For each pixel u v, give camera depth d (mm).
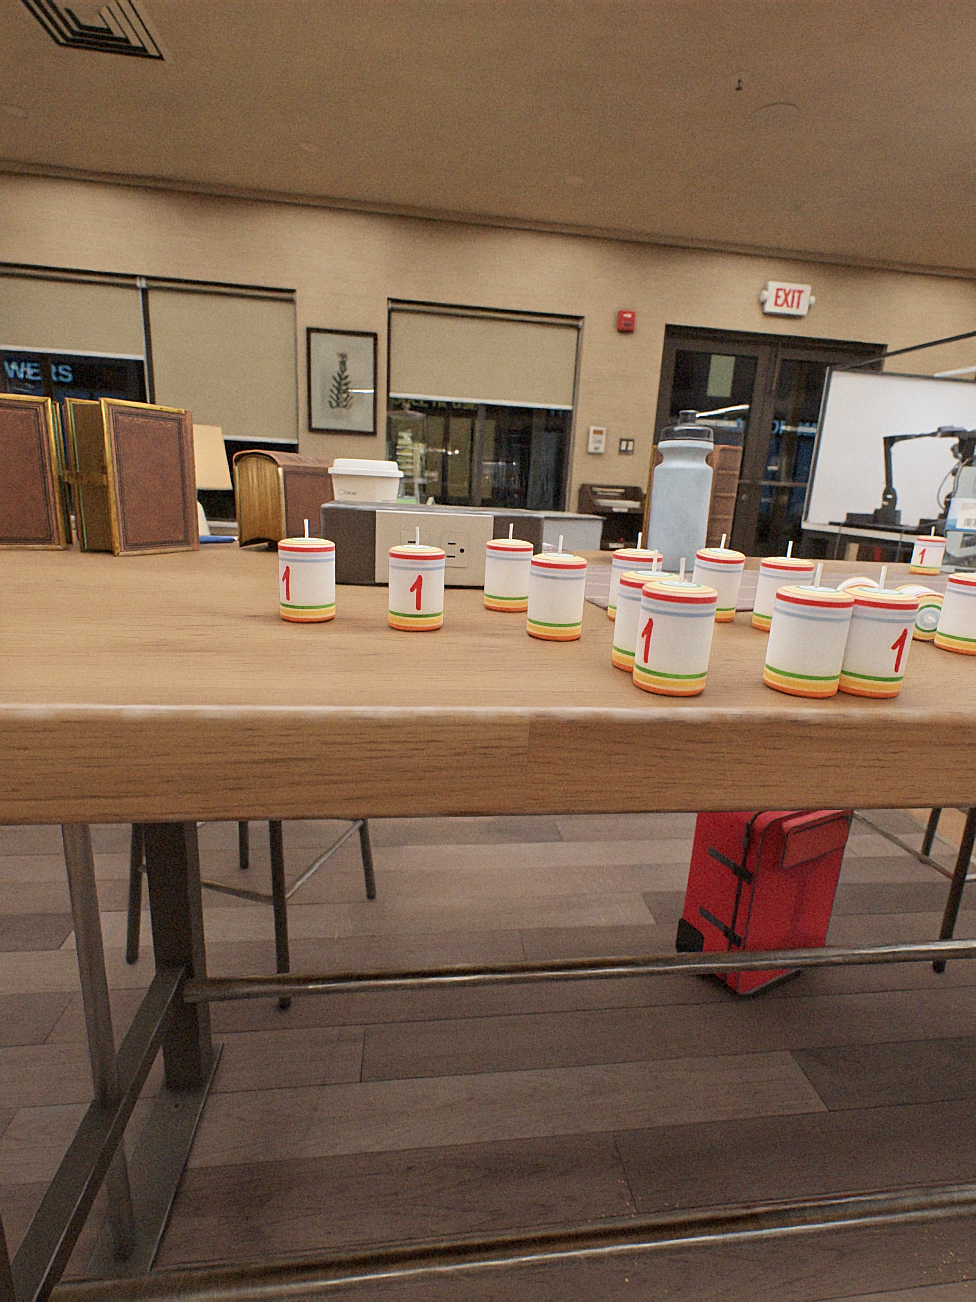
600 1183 995
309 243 4331
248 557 801
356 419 4633
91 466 745
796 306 4801
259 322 4487
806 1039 1280
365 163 3756
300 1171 988
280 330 4516
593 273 4608
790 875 1309
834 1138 1085
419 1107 1099
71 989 1302
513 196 4084
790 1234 716
